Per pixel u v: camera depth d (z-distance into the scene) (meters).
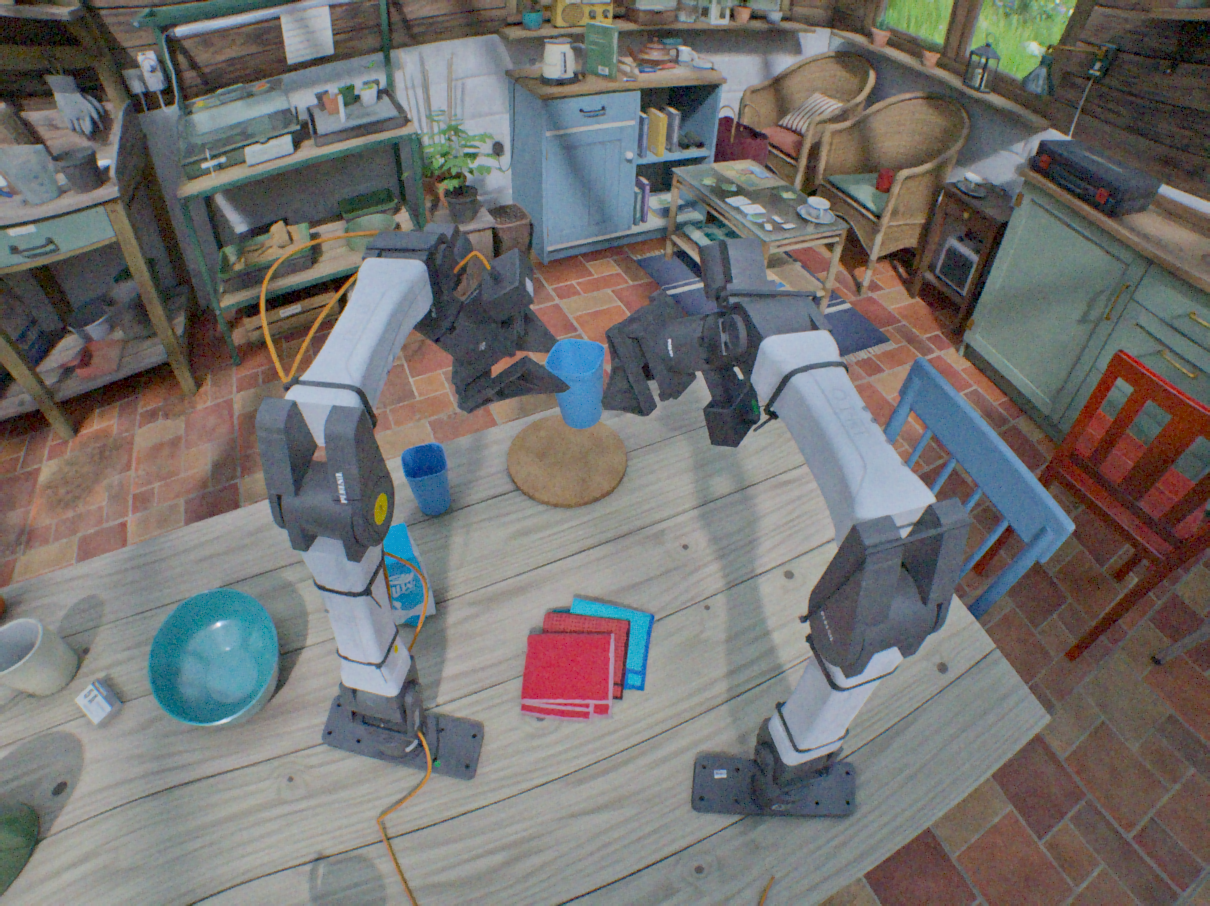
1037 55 3.857
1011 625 1.658
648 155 2.745
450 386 2.281
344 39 2.123
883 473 0.426
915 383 1.010
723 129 3.043
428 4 2.177
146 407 2.158
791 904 0.592
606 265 2.866
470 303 0.681
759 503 1.002
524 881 0.610
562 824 0.662
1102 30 1.819
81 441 2.014
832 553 0.938
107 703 0.678
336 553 0.512
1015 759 1.370
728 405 0.659
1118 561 1.806
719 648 0.830
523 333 0.730
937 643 0.830
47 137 1.779
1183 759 1.345
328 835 0.623
